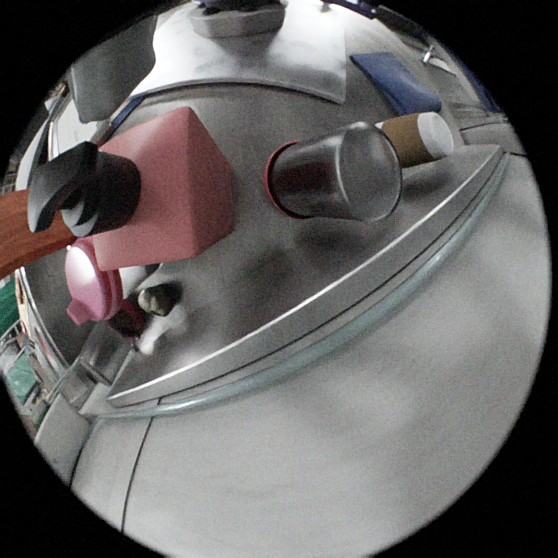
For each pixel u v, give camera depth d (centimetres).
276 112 15.1
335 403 5.8
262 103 14.6
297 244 19.9
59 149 9.6
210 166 9.5
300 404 6.7
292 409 6.7
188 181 6.7
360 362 6.7
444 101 10.1
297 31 7.8
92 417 15.2
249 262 20.9
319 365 8.0
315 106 14.7
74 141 10.6
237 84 13.3
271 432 6.1
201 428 7.8
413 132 8.8
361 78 12.3
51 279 33.4
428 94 9.1
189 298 22.0
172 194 6.6
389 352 6.1
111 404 14.1
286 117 15.3
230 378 10.8
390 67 9.6
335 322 9.9
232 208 18.0
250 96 14.1
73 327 39.5
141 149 5.4
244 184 18.0
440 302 5.8
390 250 8.7
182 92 12.8
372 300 9.3
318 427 5.3
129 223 6.4
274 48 9.8
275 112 15.1
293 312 9.6
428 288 6.9
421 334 5.5
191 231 7.4
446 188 8.6
